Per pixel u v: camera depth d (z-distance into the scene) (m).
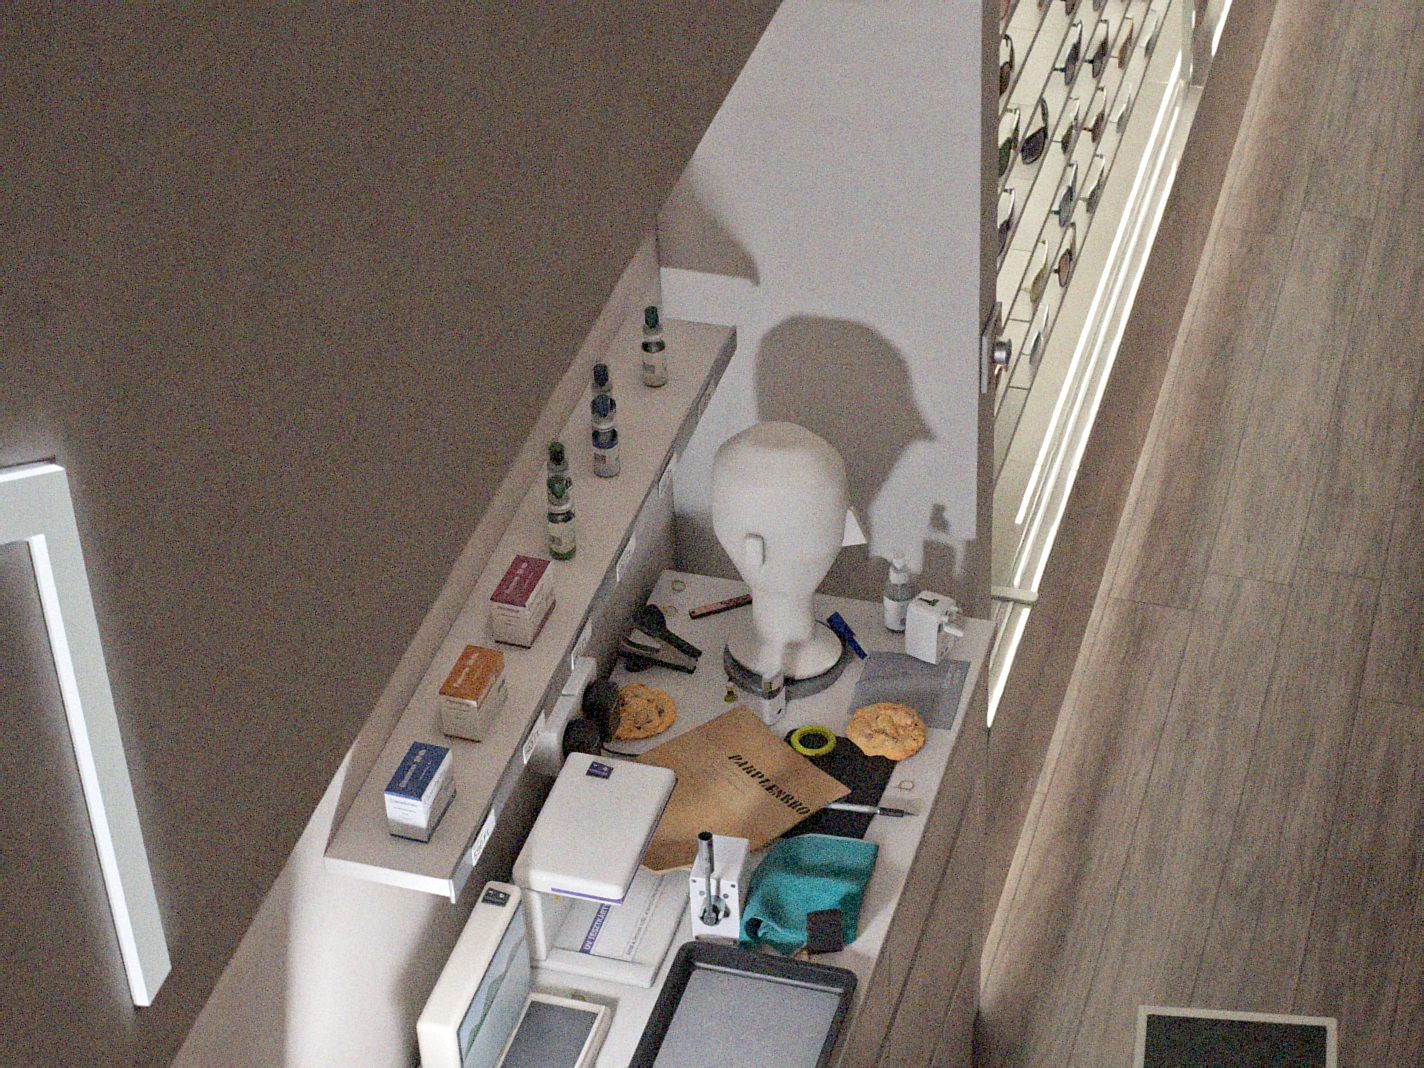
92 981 1.609
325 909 2.983
